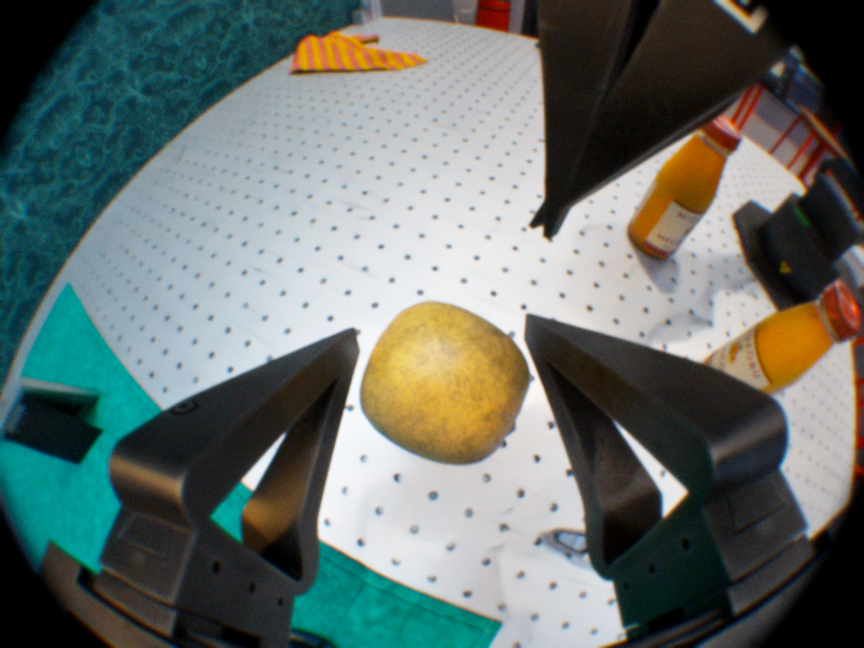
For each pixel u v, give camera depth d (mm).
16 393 113
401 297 260
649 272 268
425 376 84
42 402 145
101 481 185
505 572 175
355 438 215
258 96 435
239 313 258
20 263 221
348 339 99
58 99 176
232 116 411
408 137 351
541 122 368
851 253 738
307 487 70
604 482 63
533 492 197
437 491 200
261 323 253
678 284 263
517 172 322
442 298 259
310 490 70
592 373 63
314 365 77
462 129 357
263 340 247
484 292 261
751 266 269
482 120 367
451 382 84
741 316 247
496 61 461
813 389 205
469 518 192
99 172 304
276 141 363
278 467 74
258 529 64
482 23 1555
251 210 309
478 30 552
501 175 320
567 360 74
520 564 177
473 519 192
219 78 414
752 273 270
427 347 86
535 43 498
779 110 1024
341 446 213
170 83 336
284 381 64
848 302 88
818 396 201
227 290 268
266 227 297
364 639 152
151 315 260
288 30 468
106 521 170
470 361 85
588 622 152
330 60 464
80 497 175
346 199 308
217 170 347
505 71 441
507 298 258
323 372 82
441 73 433
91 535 160
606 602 158
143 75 284
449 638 152
